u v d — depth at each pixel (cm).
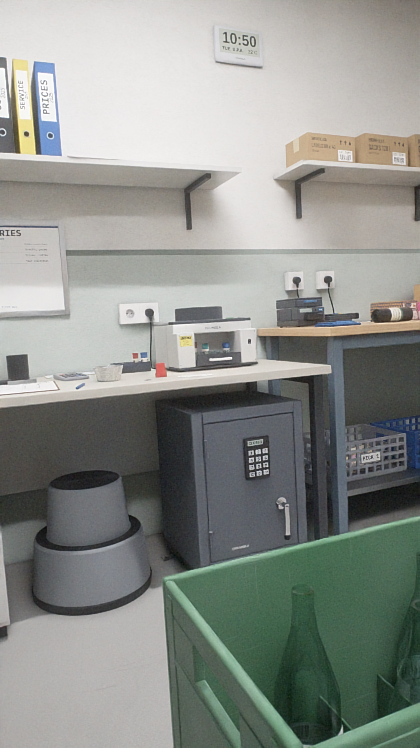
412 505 267.7
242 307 259.4
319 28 265.0
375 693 75.3
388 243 289.6
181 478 201.9
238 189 254.5
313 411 207.6
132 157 234.5
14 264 218.7
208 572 64.2
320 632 71.0
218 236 252.2
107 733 129.0
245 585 66.2
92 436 233.2
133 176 219.3
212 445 190.4
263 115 256.8
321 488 210.2
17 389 177.8
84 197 228.0
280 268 265.8
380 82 280.7
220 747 49.6
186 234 246.2
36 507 229.2
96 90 226.9
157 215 240.5
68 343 229.6
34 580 193.0
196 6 240.8
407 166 264.2
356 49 273.8
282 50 258.2
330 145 246.4
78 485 192.7
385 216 287.7
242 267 258.0
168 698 139.9
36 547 190.8
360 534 72.5
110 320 235.7
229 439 192.7
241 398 215.6
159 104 237.5
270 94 257.4
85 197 228.2
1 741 128.4
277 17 256.1
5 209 216.7
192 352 210.6
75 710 137.4
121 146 232.4
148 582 198.7
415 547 76.3
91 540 187.5
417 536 76.3
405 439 247.7
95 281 232.1
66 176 213.9
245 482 196.4
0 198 215.7
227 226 253.6
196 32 241.6
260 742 41.5
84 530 187.1
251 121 254.6
